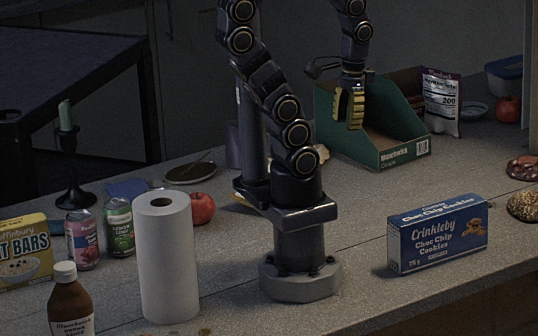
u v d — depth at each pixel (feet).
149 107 12.229
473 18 13.049
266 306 8.520
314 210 8.381
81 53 11.795
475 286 8.733
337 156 10.613
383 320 8.398
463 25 13.213
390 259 8.839
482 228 8.971
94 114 15.972
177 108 16.551
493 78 11.539
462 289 8.679
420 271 8.825
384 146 10.717
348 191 10.010
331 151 10.710
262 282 8.676
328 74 15.642
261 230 9.501
